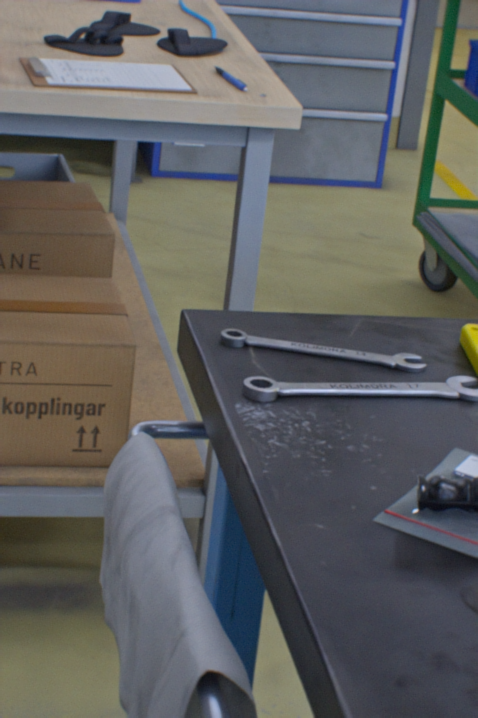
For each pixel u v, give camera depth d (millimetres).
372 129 5058
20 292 2786
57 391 2638
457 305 4240
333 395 1360
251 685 1596
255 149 2462
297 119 2424
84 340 2623
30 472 2664
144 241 4437
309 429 1293
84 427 2671
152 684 1202
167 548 1235
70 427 2666
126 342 2634
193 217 4673
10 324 2653
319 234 4655
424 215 4198
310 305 4125
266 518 1153
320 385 1359
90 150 5183
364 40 4941
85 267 2976
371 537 1142
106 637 2640
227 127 2446
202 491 2703
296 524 1147
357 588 1076
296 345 1437
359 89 4999
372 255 4535
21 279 2843
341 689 967
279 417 1308
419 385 1384
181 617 1150
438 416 1344
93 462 2699
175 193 4864
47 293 2795
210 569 1566
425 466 1255
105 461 2702
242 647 1576
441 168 5432
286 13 4841
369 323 1521
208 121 2401
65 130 2404
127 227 4529
